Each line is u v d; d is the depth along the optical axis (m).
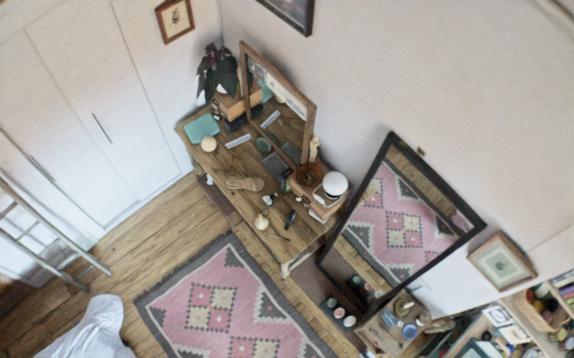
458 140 1.204
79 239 2.650
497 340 1.629
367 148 1.732
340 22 1.326
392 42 1.180
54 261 2.559
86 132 2.057
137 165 2.629
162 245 2.891
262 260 2.881
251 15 1.817
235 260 2.862
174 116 2.528
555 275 1.102
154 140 2.574
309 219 2.277
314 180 2.067
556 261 1.068
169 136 2.650
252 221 2.256
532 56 0.773
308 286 2.801
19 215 1.966
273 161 2.449
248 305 2.706
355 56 1.388
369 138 1.667
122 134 2.281
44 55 1.434
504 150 1.046
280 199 2.329
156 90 2.213
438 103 1.182
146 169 2.746
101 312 2.186
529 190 1.037
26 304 2.529
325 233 2.732
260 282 2.793
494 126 1.029
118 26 1.663
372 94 1.453
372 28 1.213
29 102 1.570
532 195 1.035
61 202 2.221
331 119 1.840
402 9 1.048
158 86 2.200
